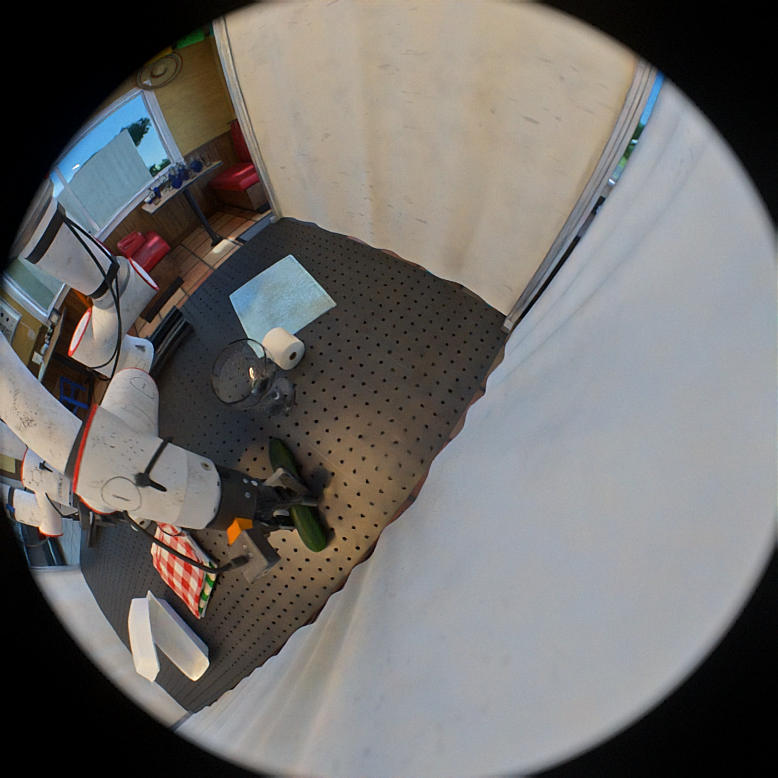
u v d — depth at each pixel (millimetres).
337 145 302
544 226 255
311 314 454
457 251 406
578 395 84
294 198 497
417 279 486
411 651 58
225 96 736
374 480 357
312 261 509
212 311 469
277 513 334
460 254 411
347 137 276
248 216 1769
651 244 54
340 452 370
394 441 377
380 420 388
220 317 462
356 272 493
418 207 364
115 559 230
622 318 76
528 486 79
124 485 89
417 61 107
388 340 436
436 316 454
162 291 1318
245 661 207
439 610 72
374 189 368
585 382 85
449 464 239
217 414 388
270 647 234
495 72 91
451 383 409
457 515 135
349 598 202
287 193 490
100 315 212
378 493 350
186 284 1477
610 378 66
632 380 51
